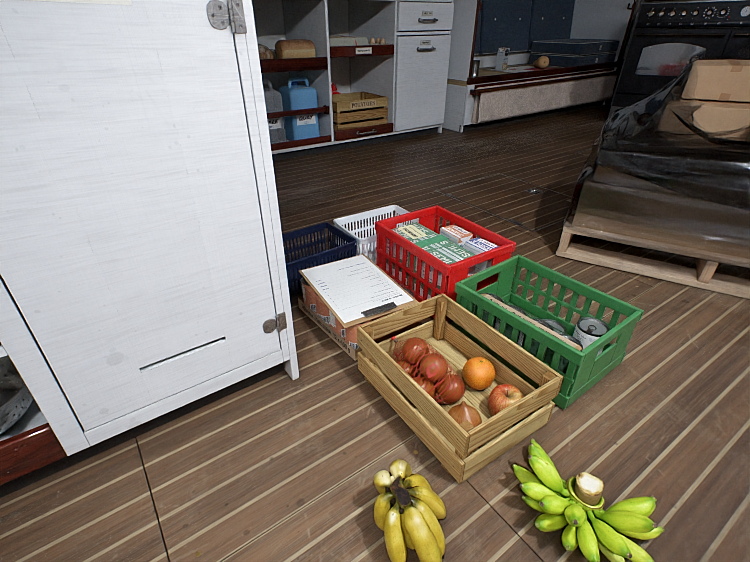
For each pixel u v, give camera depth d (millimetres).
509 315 1016
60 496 810
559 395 977
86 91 587
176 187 704
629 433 935
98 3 557
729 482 845
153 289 755
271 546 732
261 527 758
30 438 746
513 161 2678
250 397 1011
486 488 822
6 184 581
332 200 2099
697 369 1107
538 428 929
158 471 850
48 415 746
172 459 872
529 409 850
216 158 720
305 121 2721
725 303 1361
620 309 1067
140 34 594
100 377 769
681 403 1010
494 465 863
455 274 1178
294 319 1270
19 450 745
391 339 1091
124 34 584
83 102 590
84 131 604
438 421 813
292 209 1995
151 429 932
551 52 3939
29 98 558
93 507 791
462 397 962
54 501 802
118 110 615
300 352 1146
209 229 766
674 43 3154
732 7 2924
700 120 1517
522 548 733
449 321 1267
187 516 775
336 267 1304
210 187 735
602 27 4135
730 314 1311
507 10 3792
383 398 1010
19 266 629
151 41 604
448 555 722
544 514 753
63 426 770
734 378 1082
